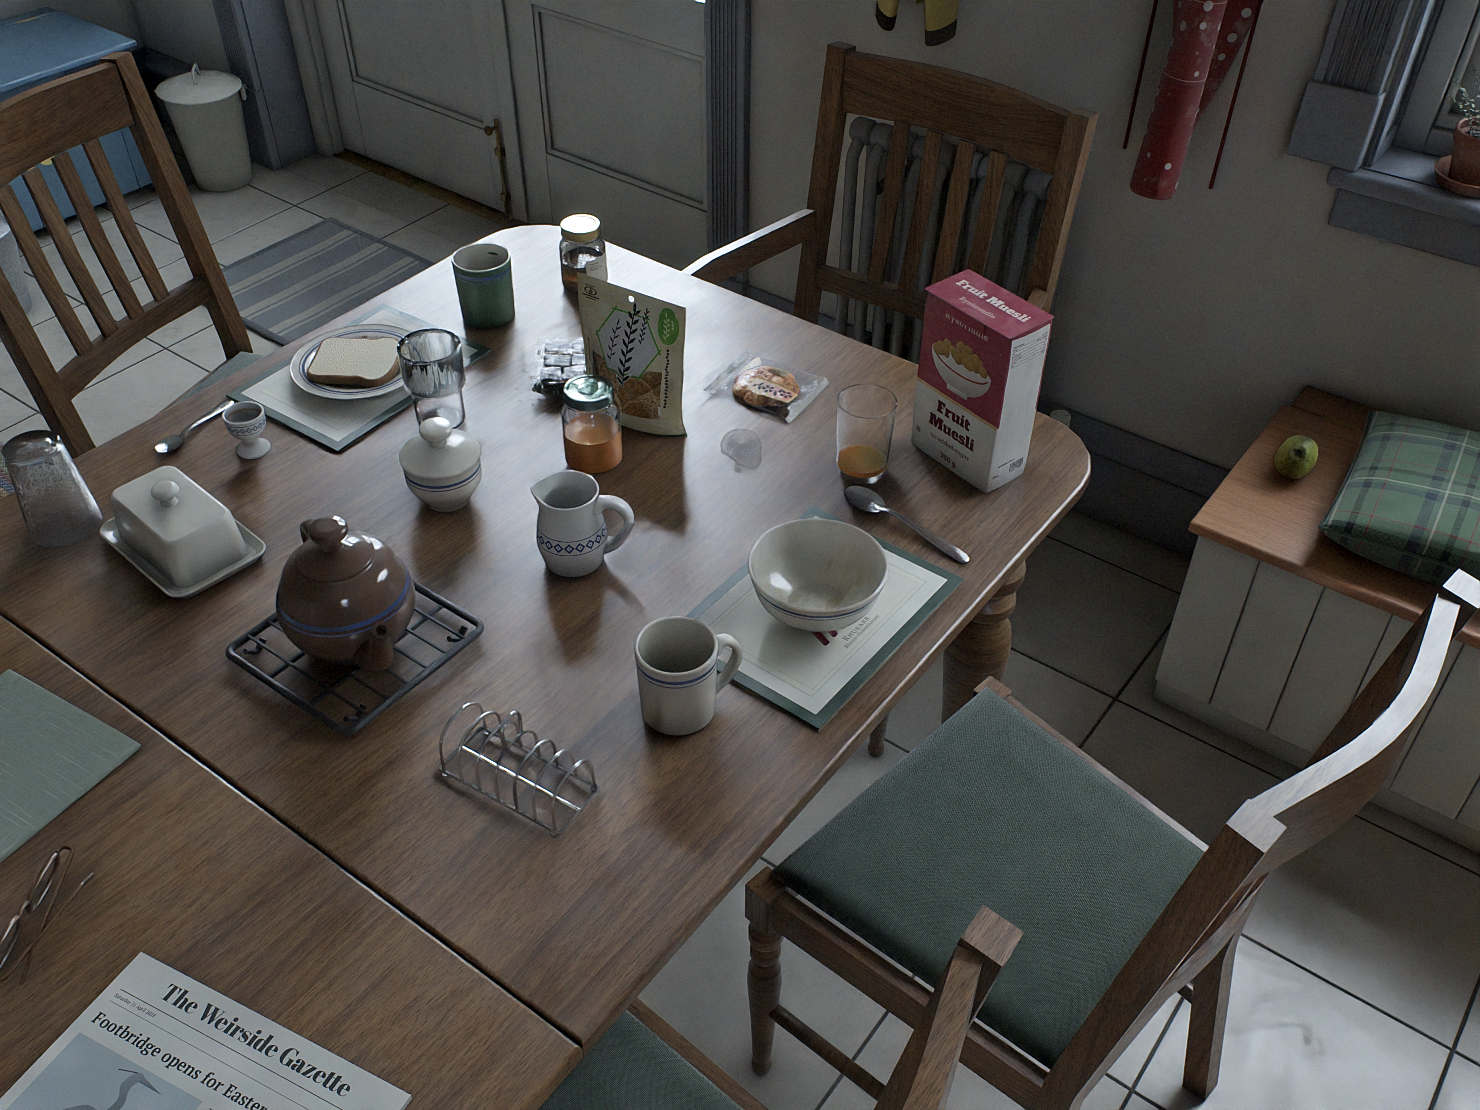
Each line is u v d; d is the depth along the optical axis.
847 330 2.980
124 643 1.485
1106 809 1.681
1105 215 2.462
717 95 2.838
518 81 3.476
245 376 1.869
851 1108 1.882
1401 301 2.226
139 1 3.995
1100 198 2.450
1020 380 1.587
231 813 1.314
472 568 1.578
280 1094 1.099
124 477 1.702
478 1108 1.096
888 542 1.614
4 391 3.158
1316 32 2.087
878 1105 1.190
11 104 2.030
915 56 2.525
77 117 2.128
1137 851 1.633
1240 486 2.188
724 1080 1.453
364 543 1.396
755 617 1.510
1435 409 2.289
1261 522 2.121
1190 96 2.071
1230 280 2.384
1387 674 1.336
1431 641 1.205
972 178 2.479
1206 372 2.509
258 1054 1.124
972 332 1.577
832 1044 1.952
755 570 1.497
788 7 2.637
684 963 2.048
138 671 1.454
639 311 1.684
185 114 3.721
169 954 1.200
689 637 1.393
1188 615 2.261
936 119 2.195
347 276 3.545
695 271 2.223
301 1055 1.123
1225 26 2.143
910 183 2.526
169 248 3.655
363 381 1.815
